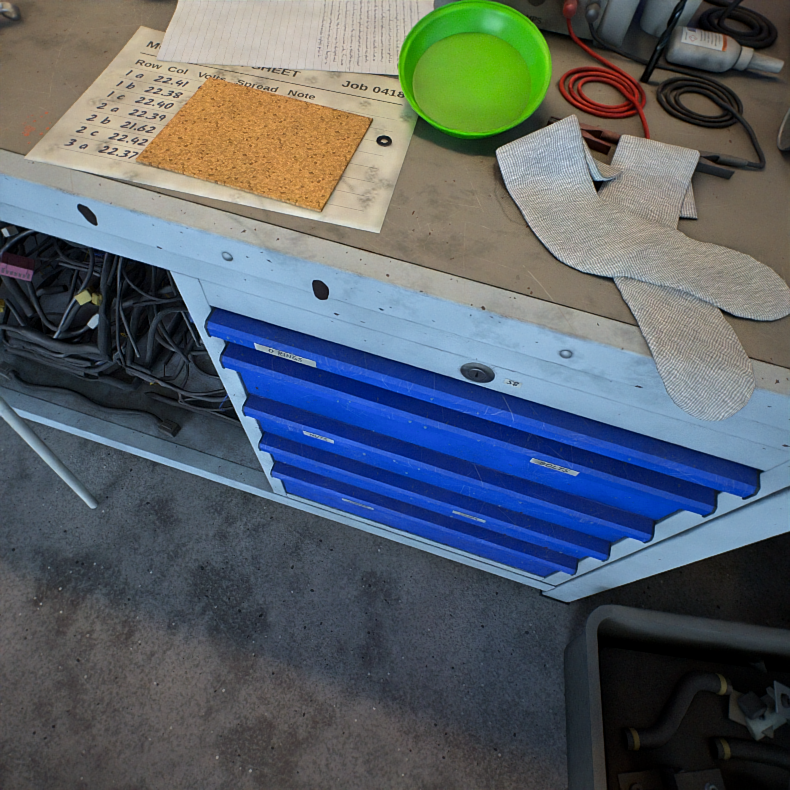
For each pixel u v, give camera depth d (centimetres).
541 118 47.8
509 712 100.7
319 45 51.3
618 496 60.5
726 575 116.6
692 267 38.4
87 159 41.0
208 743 95.1
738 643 92.8
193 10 53.0
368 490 88.6
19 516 112.8
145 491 117.4
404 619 107.7
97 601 105.6
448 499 75.9
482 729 99.0
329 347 50.3
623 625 92.3
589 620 87.9
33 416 115.8
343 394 55.2
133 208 38.8
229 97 45.8
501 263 38.4
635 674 91.3
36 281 126.8
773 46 57.5
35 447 93.2
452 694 101.5
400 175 42.6
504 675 103.8
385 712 99.3
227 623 105.1
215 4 53.8
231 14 53.1
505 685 102.9
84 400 115.4
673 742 86.6
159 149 41.8
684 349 35.0
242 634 104.3
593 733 79.8
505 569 104.3
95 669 99.7
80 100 44.7
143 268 121.9
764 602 114.2
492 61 46.6
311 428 66.6
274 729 96.8
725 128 49.0
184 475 119.8
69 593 106.0
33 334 107.5
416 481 76.9
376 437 66.4
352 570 111.8
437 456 65.6
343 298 39.9
